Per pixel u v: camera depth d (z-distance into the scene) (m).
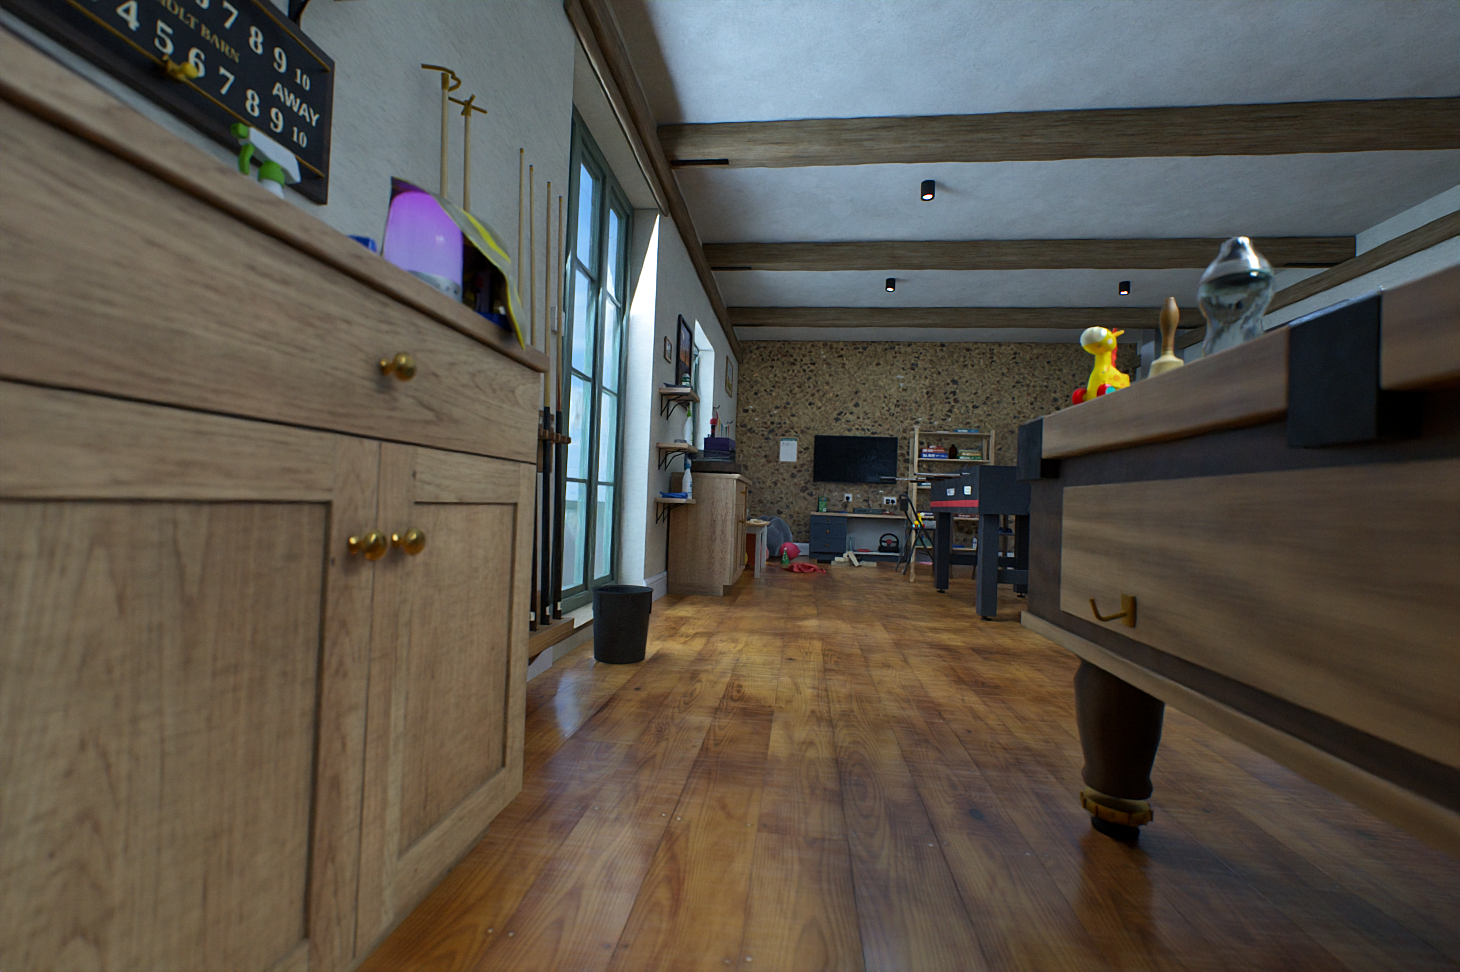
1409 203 4.214
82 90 0.414
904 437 8.095
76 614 0.442
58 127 0.418
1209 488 0.831
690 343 4.865
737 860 1.109
